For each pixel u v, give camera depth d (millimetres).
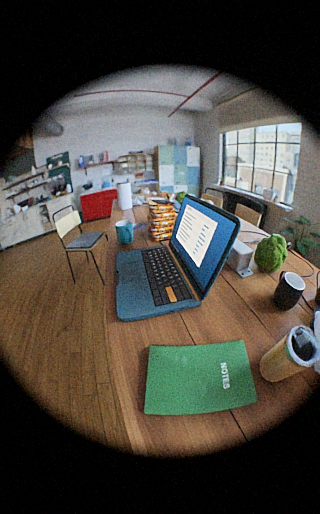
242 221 955
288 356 138
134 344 284
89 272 1670
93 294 1369
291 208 1580
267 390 166
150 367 231
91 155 2748
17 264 1819
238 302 376
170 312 354
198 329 317
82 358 795
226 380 198
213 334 302
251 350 252
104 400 566
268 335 274
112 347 272
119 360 247
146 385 198
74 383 615
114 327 317
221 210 323
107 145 2770
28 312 1033
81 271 1684
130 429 127
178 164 3285
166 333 310
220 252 319
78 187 3120
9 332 764
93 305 1250
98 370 743
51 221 2805
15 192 2125
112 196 3184
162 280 436
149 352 259
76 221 1435
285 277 311
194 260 418
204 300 391
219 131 2330
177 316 351
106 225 3042
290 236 1738
